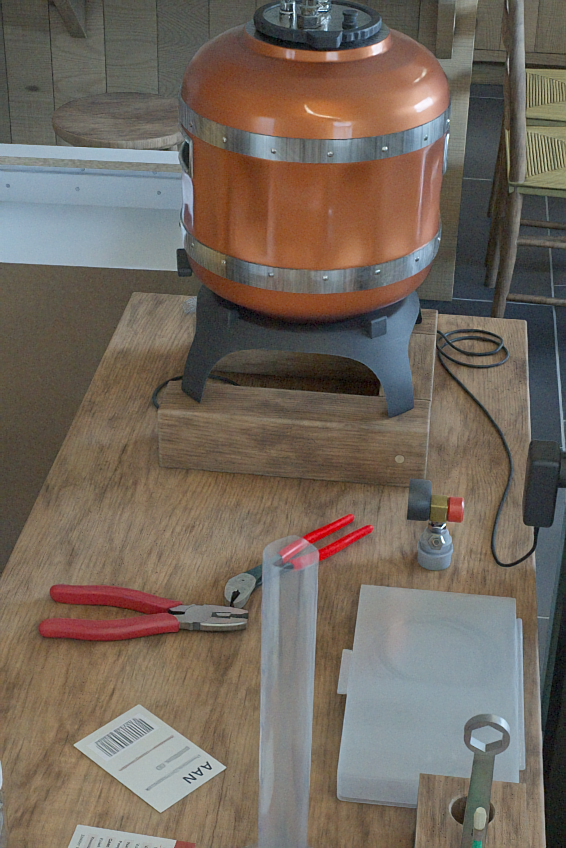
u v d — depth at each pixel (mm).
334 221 1573
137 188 2719
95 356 2356
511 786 1228
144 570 1569
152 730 1364
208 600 1529
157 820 1273
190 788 1303
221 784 1310
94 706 1391
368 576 1569
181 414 1697
